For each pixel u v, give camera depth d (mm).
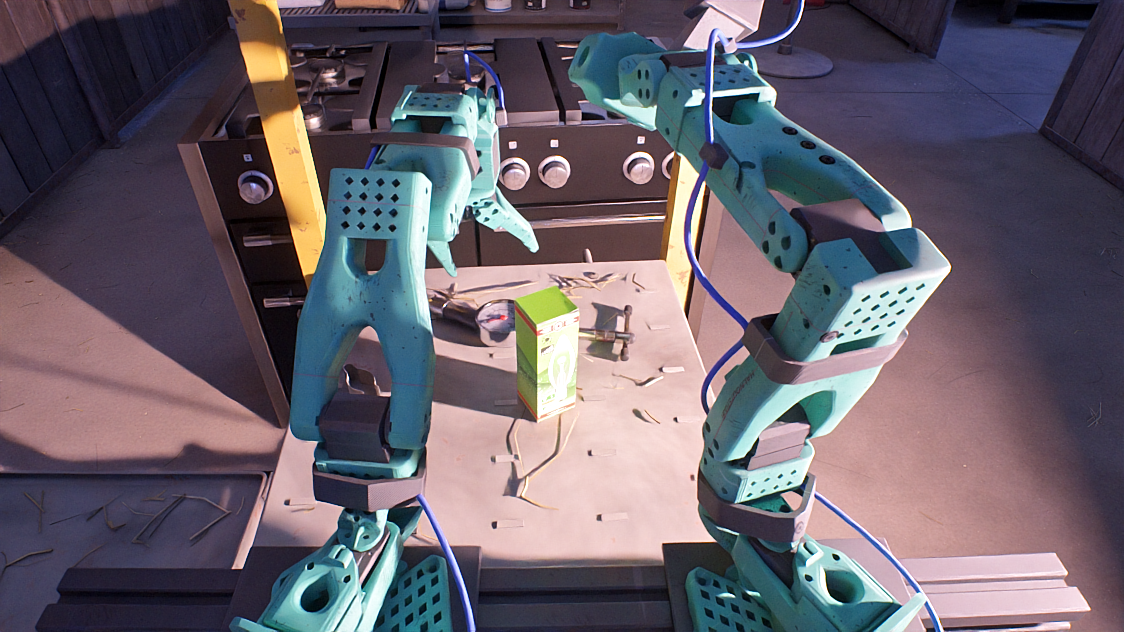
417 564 406
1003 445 1756
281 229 1376
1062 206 2779
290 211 679
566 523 483
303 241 703
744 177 282
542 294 519
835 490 1640
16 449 1692
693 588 381
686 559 412
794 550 348
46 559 677
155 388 1874
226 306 2168
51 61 2751
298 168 650
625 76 373
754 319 279
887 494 1632
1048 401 1885
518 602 402
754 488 348
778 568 343
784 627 339
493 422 558
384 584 347
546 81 1447
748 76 331
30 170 2622
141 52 3341
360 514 345
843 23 4852
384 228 335
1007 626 408
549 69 1596
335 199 337
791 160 298
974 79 3984
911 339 2090
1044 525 1563
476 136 478
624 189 1421
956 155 3143
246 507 733
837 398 308
